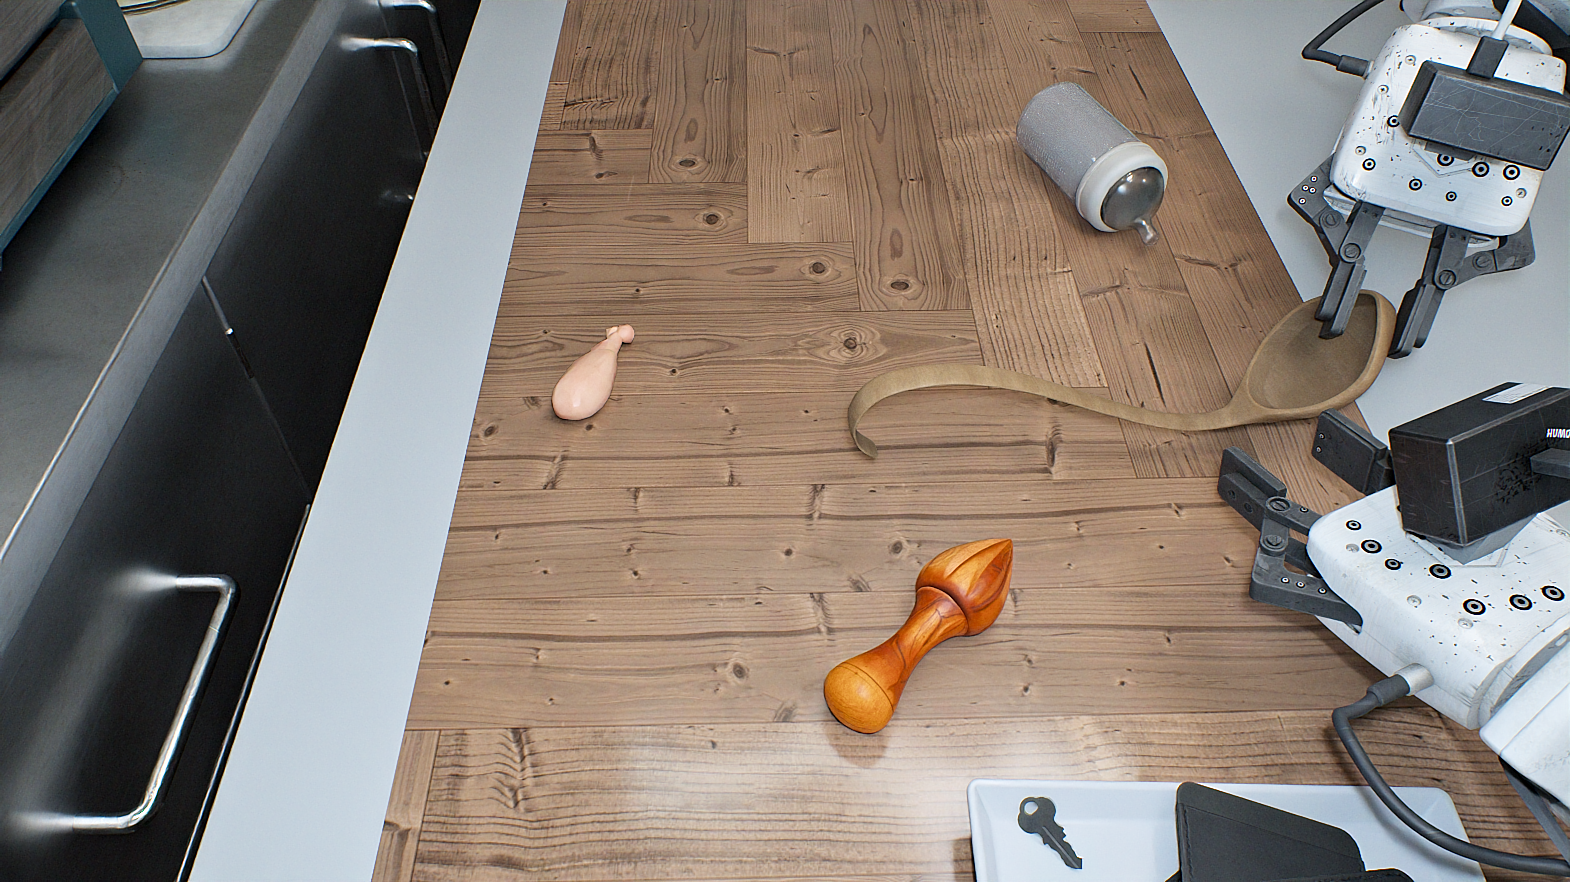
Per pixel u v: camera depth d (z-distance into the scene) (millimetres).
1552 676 384
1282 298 826
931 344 791
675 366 775
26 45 702
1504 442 436
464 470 710
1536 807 412
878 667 572
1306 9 1133
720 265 850
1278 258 858
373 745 583
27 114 682
